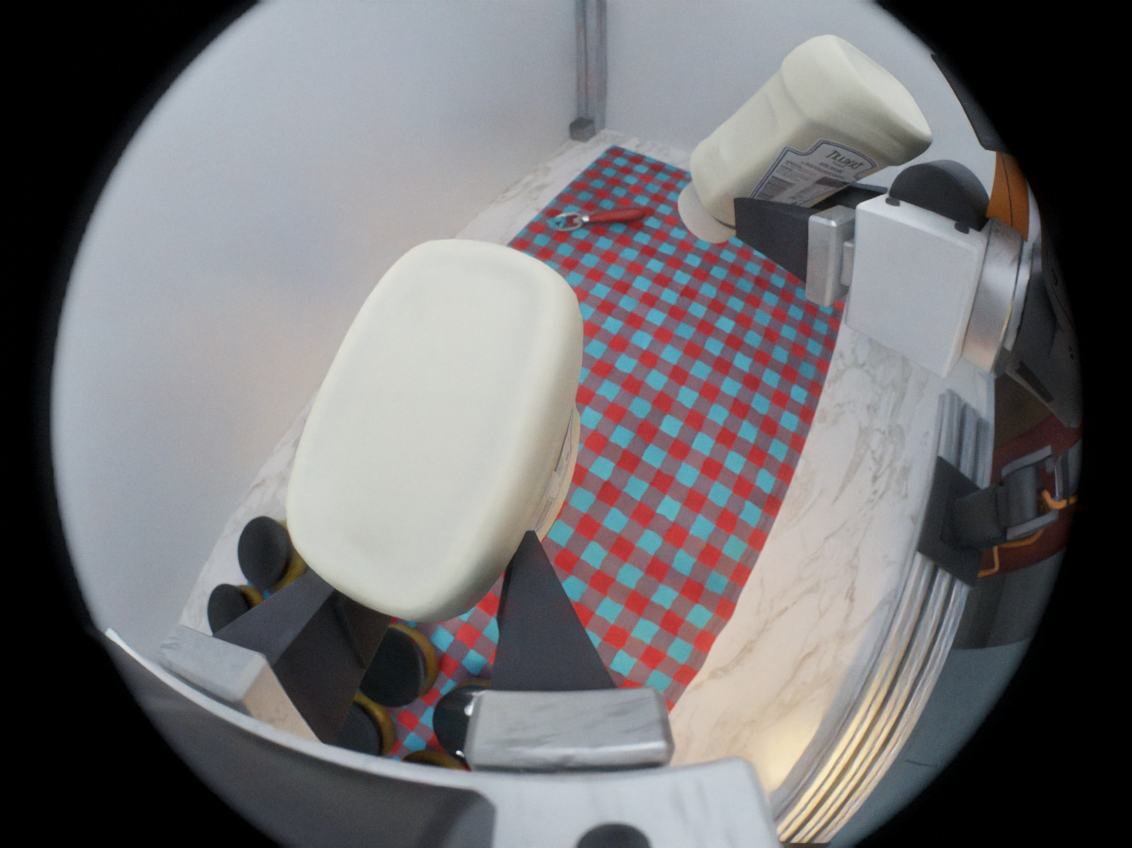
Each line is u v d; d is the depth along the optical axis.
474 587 0.062
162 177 0.187
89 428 0.203
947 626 0.320
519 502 0.064
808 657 0.360
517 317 0.066
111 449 0.240
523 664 0.056
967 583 0.331
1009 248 0.072
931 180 0.089
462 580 0.057
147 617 0.315
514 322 0.065
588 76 0.603
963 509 0.341
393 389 0.064
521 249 0.588
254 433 0.439
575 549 0.424
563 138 0.696
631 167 0.665
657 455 0.459
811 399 0.477
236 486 0.440
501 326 0.065
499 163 0.594
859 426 0.460
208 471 0.387
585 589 0.400
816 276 0.135
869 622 0.365
